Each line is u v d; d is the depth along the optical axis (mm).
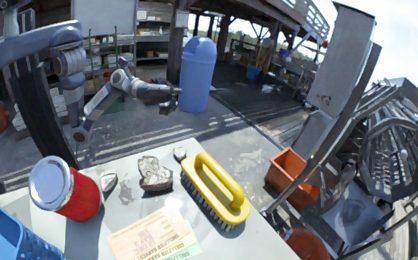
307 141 565
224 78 3917
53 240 154
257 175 1500
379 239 420
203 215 271
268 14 2984
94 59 1778
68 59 318
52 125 505
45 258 99
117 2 1401
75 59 343
